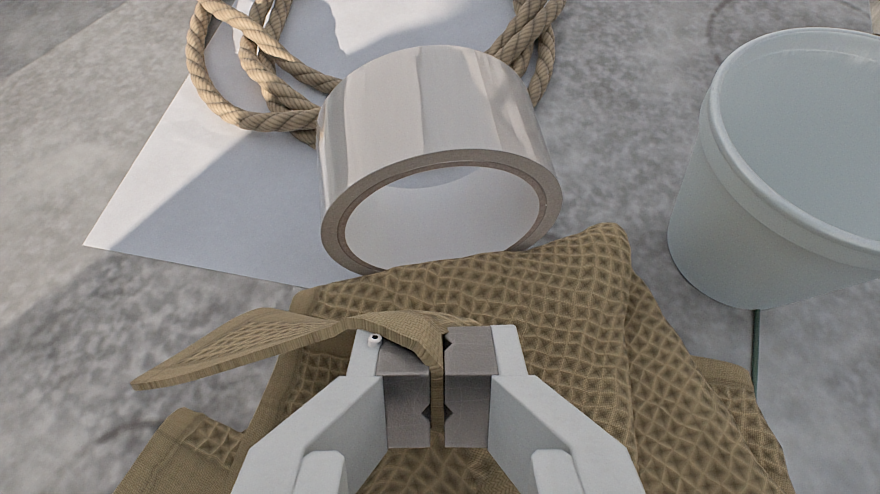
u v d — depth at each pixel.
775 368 0.214
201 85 0.286
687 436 0.186
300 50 0.315
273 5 0.336
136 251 0.246
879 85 0.195
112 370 0.218
